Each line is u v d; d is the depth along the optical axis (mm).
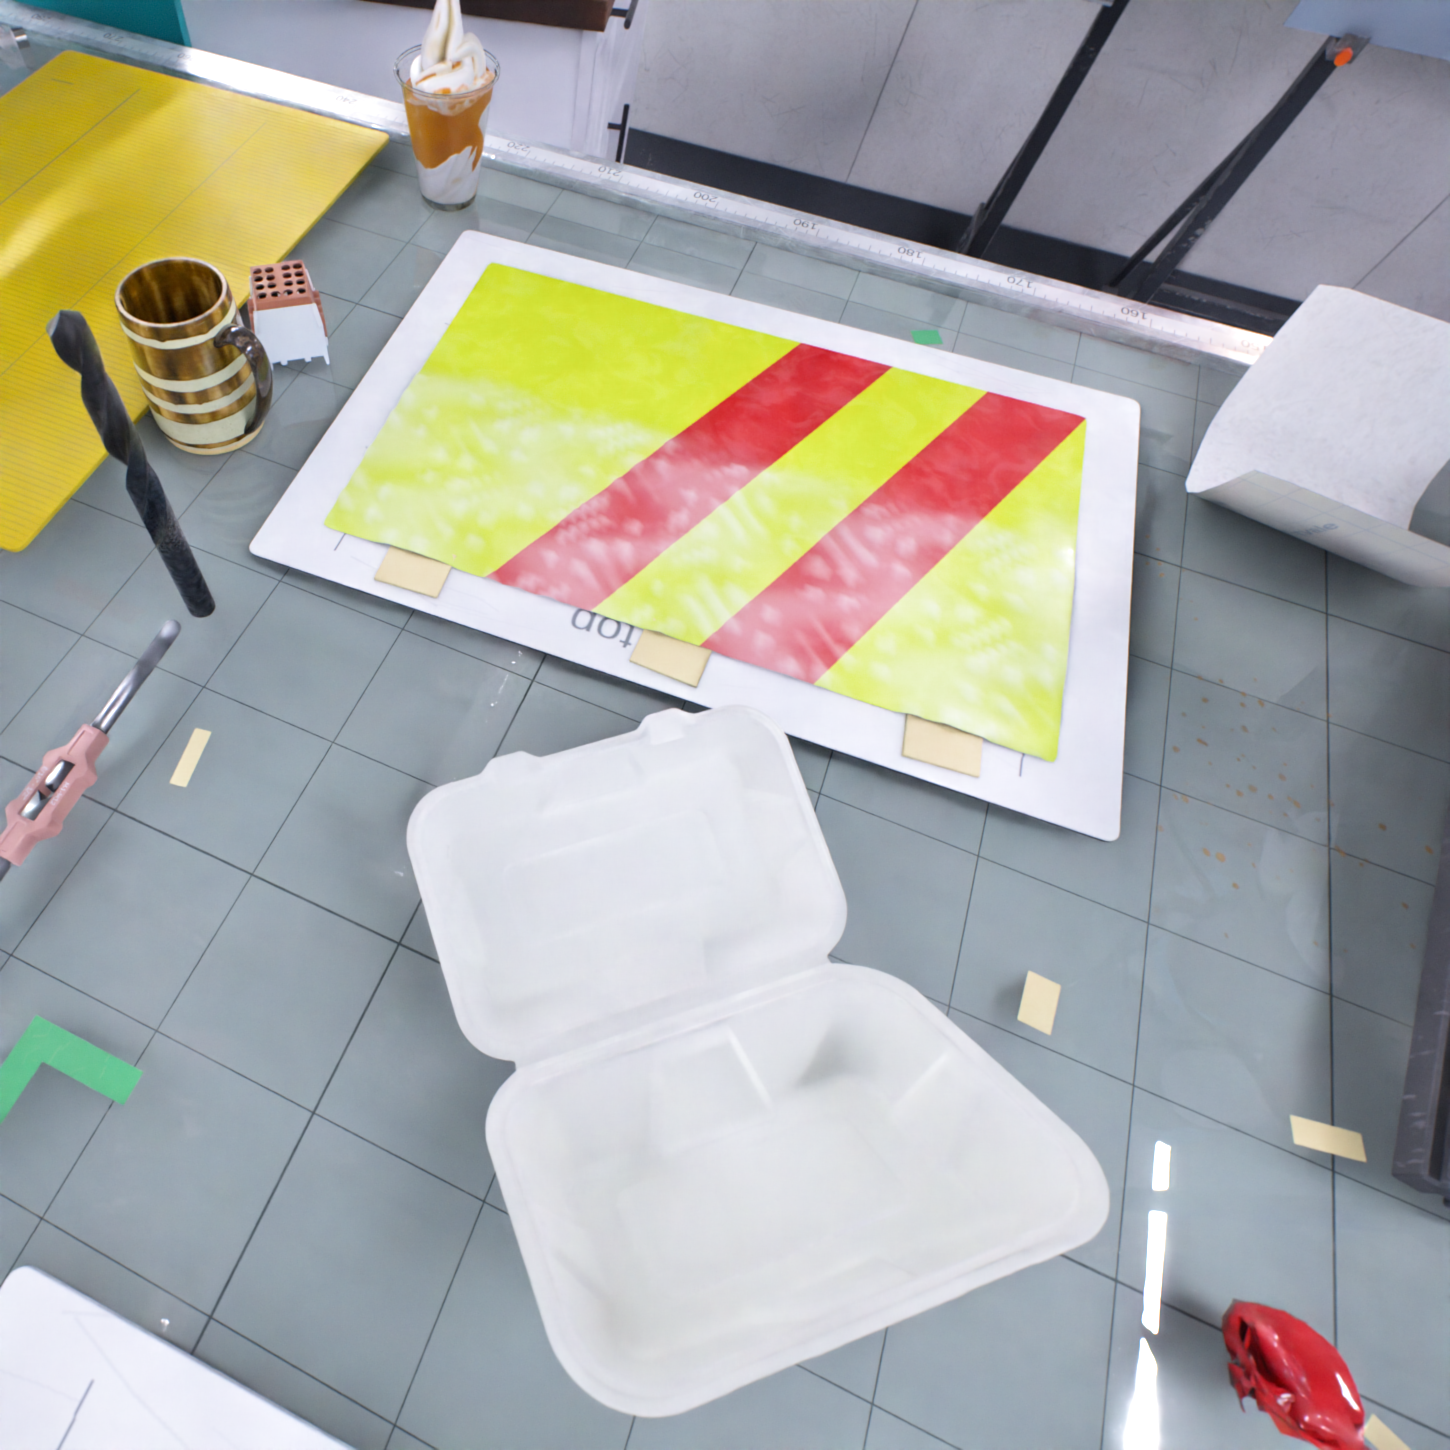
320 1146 388
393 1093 399
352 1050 408
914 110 1975
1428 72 1601
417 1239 372
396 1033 412
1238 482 501
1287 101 1483
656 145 2266
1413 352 556
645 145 2277
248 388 544
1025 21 1772
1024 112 1895
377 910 440
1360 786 484
